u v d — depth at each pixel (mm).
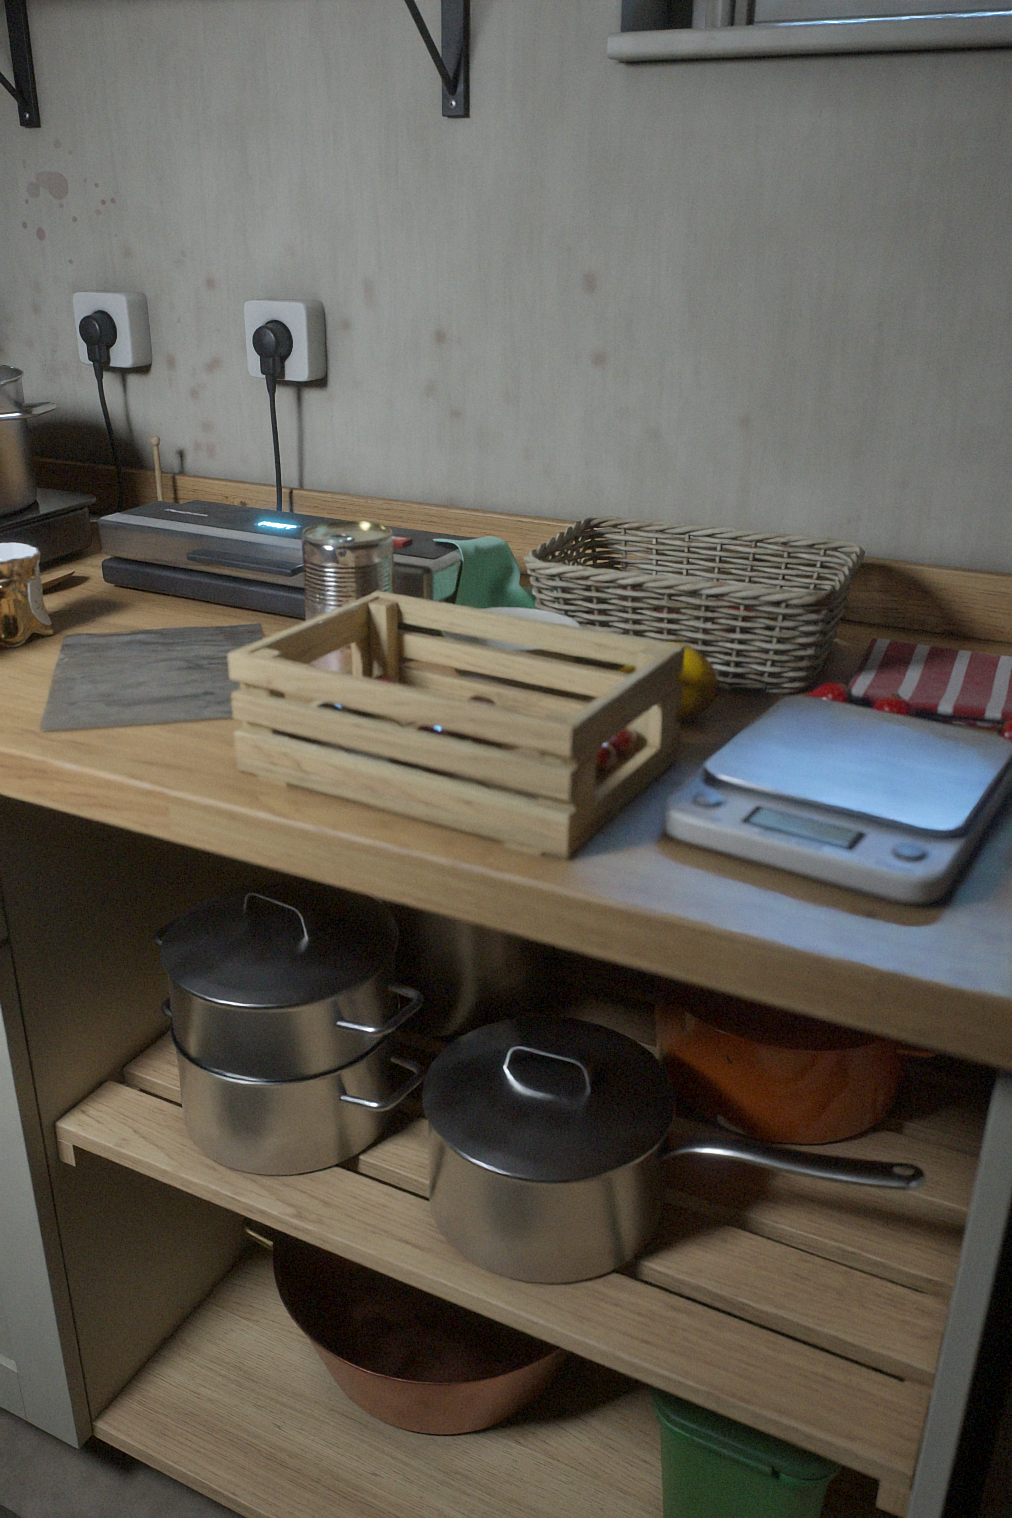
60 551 1322
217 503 1328
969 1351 752
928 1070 1208
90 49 1347
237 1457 1231
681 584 976
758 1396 873
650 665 804
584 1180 918
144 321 1431
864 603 1164
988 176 1015
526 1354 1340
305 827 784
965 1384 762
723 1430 1047
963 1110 1153
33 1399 1259
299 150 1279
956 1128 1130
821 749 821
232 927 1069
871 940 664
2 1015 1048
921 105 1019
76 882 1097
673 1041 1134
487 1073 1004
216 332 1402
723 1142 957
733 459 1191
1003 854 754
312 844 785
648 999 1327
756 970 672
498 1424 1267
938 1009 632
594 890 710
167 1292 1341
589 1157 929
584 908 709
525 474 1293
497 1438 1252
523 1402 1254
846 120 1047
